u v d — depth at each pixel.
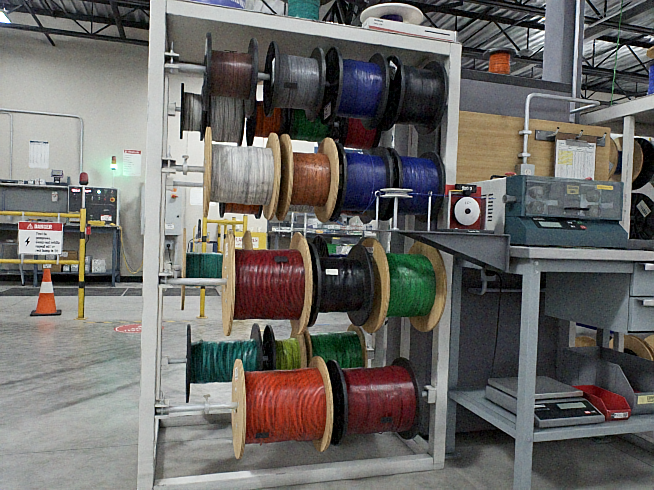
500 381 1.988
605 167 2.420
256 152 1.728
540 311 2.437
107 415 2.472
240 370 1.738
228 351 2.367
